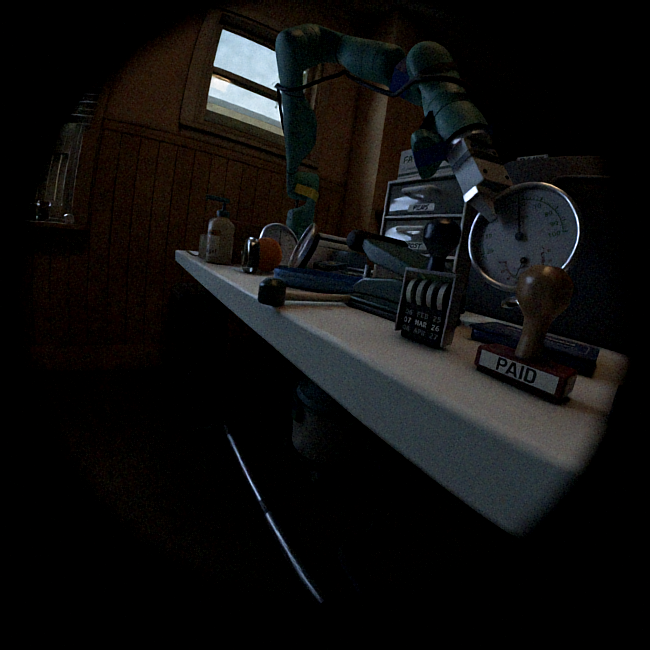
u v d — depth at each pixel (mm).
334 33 499
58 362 1271
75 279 1276
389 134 1840
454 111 341
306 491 897
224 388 1503
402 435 143
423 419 133
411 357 180
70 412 1007
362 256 998
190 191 1524
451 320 202
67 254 1233
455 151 345
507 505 96
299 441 969
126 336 1472
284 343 260
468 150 324
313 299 316
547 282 135
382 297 311
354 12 1790
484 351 165
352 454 974
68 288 1266
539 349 145
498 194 314
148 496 744
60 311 1256
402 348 197
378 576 616
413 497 921
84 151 1168
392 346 199
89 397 1151
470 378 155
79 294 1299
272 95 1723
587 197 324
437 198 735
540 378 136
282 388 1611
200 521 707
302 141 718
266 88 1685
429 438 130
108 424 1015
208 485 847
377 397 160
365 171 1938
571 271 347
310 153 1896
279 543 656
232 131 1632
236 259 804
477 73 2237
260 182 1744
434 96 367
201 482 853
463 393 133
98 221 1291
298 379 1760
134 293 1459
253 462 994
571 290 134
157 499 743
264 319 303
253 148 1671
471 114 332
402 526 793
